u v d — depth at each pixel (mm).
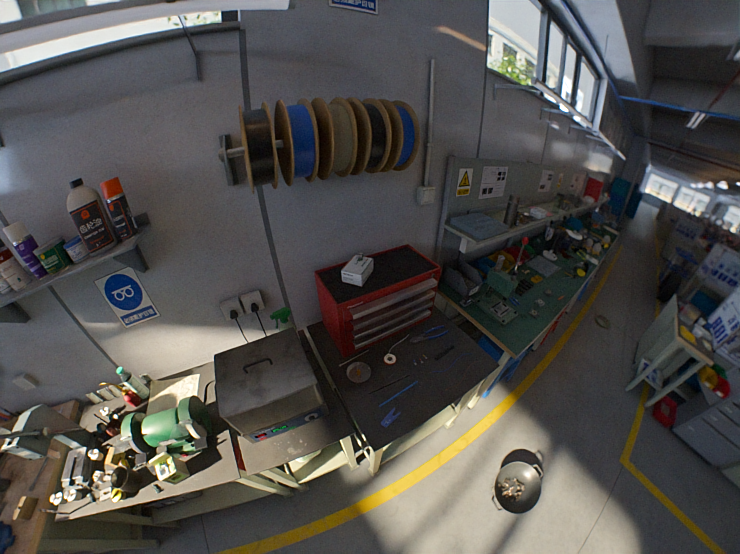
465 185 1202
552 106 1268
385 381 958
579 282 1527
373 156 660
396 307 1001
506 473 1104
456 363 1015
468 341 1115
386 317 1041
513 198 1177
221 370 679
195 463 605
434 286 1047
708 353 715
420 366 1013
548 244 2046
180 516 691
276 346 775
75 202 344
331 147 568
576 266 1651
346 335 977
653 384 1150
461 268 1562
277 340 796
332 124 524
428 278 1050
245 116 457
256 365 707
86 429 524
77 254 405
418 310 1086
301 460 1038
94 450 479
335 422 810
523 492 982
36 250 308
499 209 1499
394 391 918
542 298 1387
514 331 1173
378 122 595
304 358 739
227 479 585
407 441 1191
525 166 1400
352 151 609
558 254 1895
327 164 626
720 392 589
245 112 466
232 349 753
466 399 1193
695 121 1219
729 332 685
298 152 538
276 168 525
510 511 870
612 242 2264
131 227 502
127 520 491
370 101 621
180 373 921
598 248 1851
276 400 619
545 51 1049
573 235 1533
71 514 285
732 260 1154
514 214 1227
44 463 352
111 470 468
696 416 725
